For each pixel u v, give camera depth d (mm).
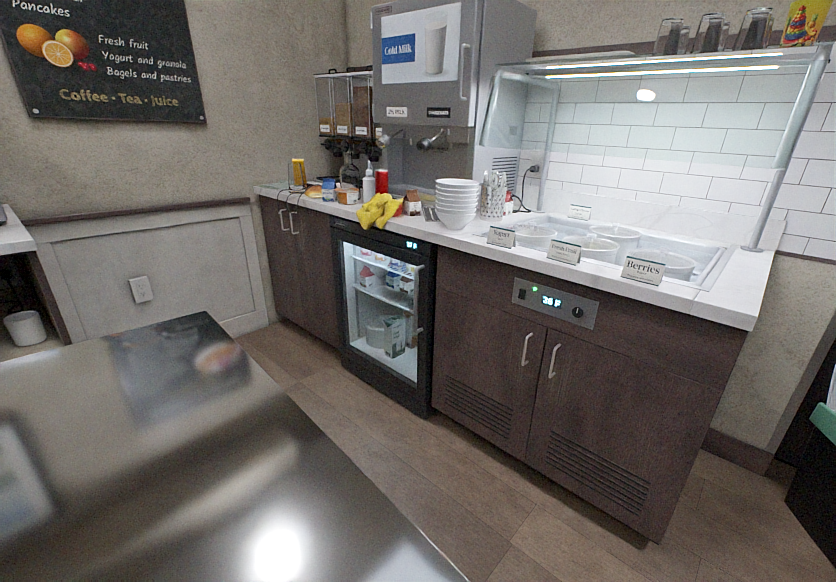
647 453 1078
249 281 2276
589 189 1635
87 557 329
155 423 474
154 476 405
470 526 1273
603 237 1341
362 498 391
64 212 1600
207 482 401
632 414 1074
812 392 1398
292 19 2037
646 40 1365
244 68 1937
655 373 1001
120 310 1842
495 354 1338
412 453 1546
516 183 1783
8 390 518
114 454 429
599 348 1082
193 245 1996
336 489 399
